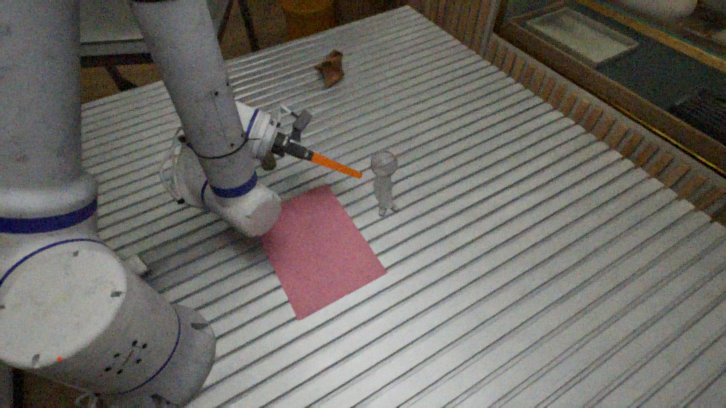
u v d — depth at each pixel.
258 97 1.164
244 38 2.788
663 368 0.659
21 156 0.473
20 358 0.420
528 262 0.793
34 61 0.433
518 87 1.164
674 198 0.887
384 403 0.636
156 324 0.538
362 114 1.106
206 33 0.457
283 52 1.319
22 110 0.449
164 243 0.850
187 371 0.623
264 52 1.322
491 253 0.809
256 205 0.668
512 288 0.758
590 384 0.647
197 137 0.552
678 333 0.707
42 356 0.421
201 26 0.447
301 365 0.677
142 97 1.178
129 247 0.839
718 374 0.662
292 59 1.301
